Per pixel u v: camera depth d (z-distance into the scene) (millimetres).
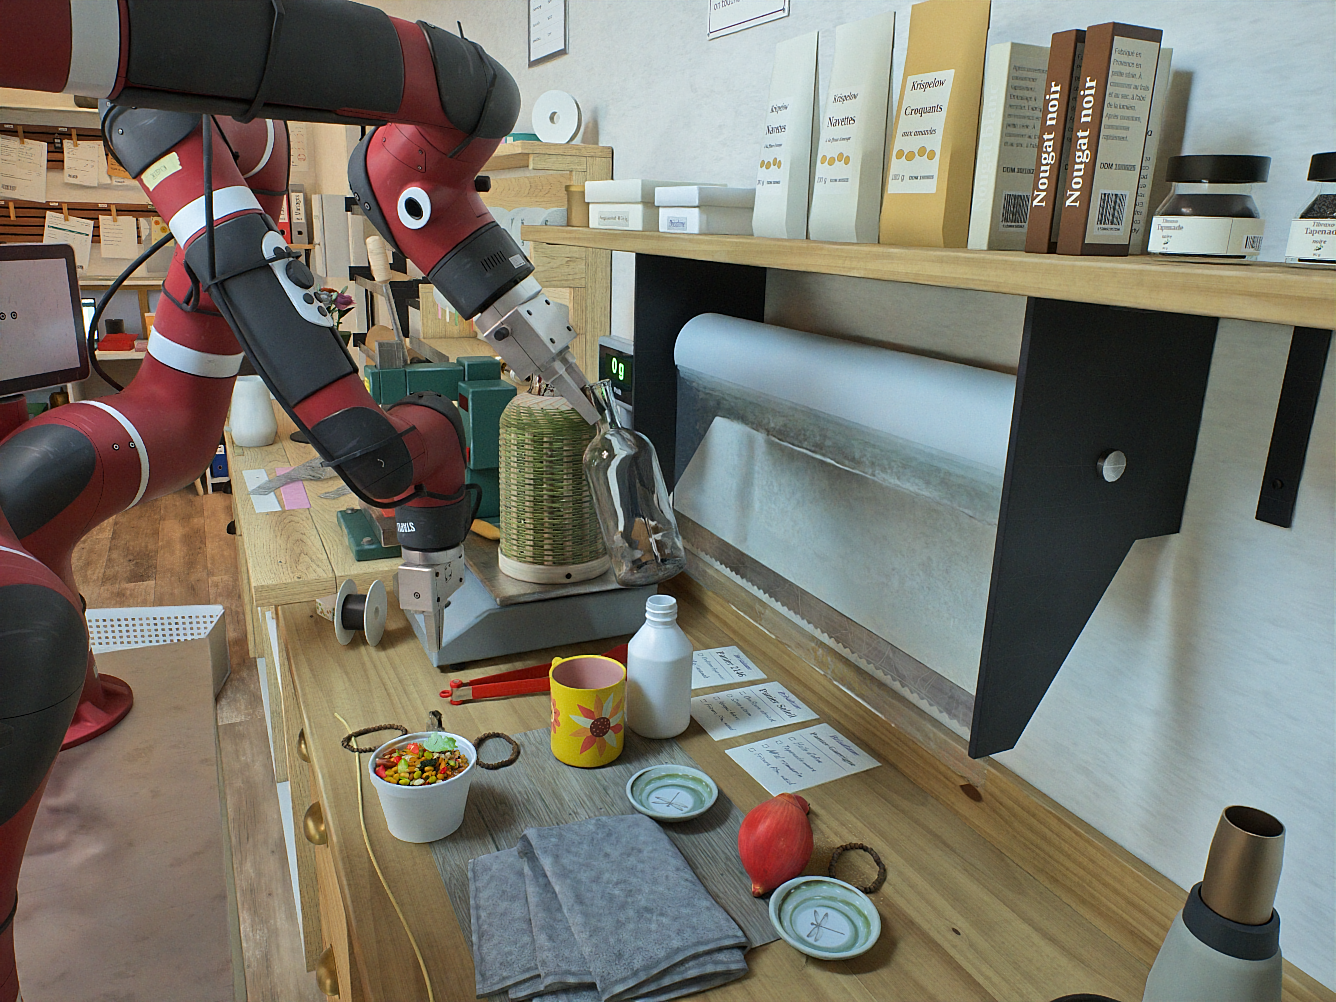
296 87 651
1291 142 668
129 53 582
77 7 553
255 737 2823
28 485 1008
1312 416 669
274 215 1141
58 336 1121
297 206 5249
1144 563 806
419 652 1361
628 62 1619
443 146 783
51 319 1109
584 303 1755
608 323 1786
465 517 1201
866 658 871
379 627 1388
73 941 819
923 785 1063
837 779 1082
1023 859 936
